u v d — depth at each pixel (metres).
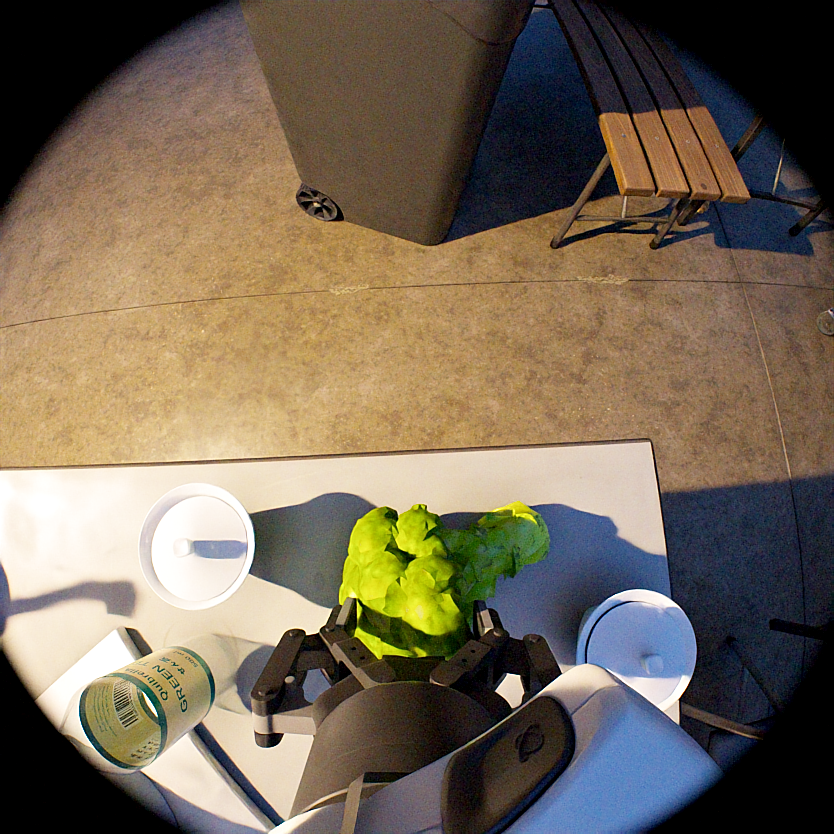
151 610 0.365
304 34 0.654
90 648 0.355
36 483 0.393
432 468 0.394
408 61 0.668
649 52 0.932
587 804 0.059
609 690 0.070
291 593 0.369
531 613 0.363
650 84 0.894
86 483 0.393
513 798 0.063
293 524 0.383
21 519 0.384
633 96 0.880
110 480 0.394
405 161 0.923
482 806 0.066
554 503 0.386
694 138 0.850
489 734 0.080
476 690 0.168
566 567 0.372
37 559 0.375
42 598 0.365
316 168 1.033
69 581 0.370
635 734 0.063
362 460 0.397
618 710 0.065
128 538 0.381
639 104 0.873
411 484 0.391
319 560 0.376
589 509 0.384
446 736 0.112
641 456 0.395
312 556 0.377
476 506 0.386
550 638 0.358
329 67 0.720
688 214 1.215
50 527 0.383
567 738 0.066
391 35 0.624
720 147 0.846
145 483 0.393
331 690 0.166
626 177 0.816
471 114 0.760
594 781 0.060
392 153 0.909
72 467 0.399
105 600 0.366
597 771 0.060
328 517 0.385
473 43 0.602
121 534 0.381
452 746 0.109
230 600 0.368
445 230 1.189
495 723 0.133
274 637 0.360
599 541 0.377
